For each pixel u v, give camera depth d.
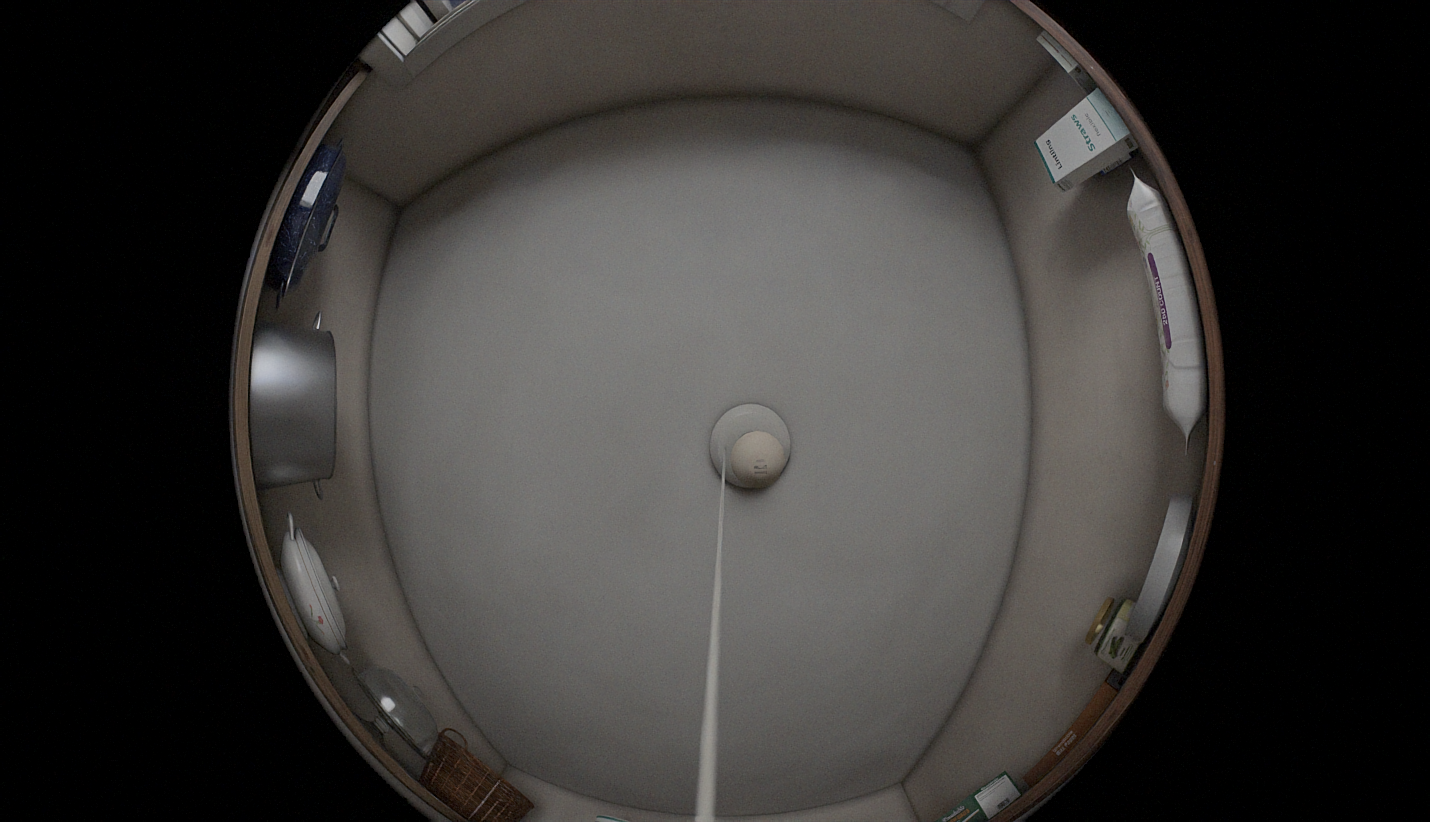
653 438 0.442
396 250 0.442
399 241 0.442
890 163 0.442
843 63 0.324
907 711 0.442
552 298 0.442
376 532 0.411
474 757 0.233
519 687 0.442
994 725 0.260
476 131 0.355
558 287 0.442
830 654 0.442
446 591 0.442
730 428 0.421
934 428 0.442
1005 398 0.442
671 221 0.442
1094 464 0.260
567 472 0.442
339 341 0.318
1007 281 0.442
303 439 0.129
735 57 0.339
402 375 0.442
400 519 0.442
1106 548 0.189
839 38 0.264
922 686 0.442
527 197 0.442
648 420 0.442
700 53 0.327
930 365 0.442
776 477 0.311
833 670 0.442
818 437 0.442
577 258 0.442
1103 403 0.244
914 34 0.198
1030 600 0.352
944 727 0.432
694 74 0.379
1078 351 0.301
